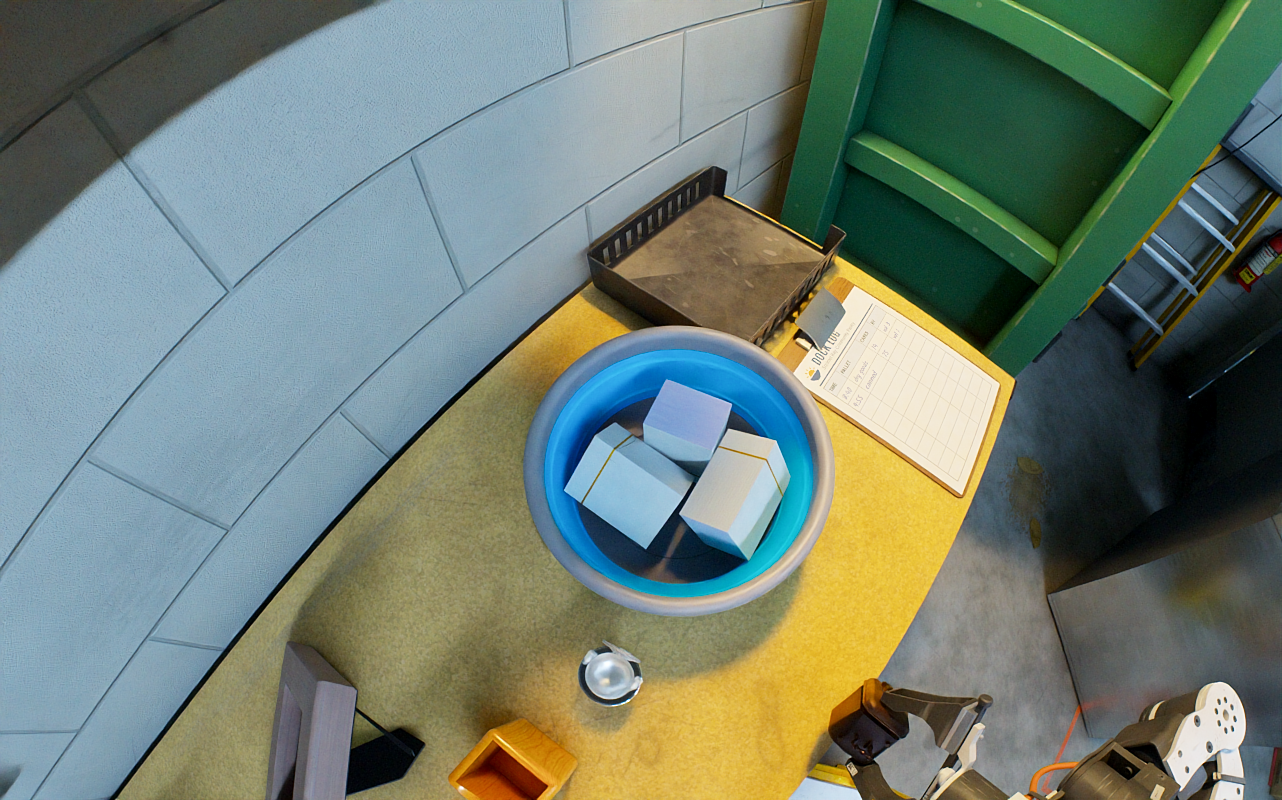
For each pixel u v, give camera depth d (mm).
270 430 389
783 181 1108
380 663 442
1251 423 1150
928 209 832
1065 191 589
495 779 366
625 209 693
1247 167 902
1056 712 1095
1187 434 1622
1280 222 920
